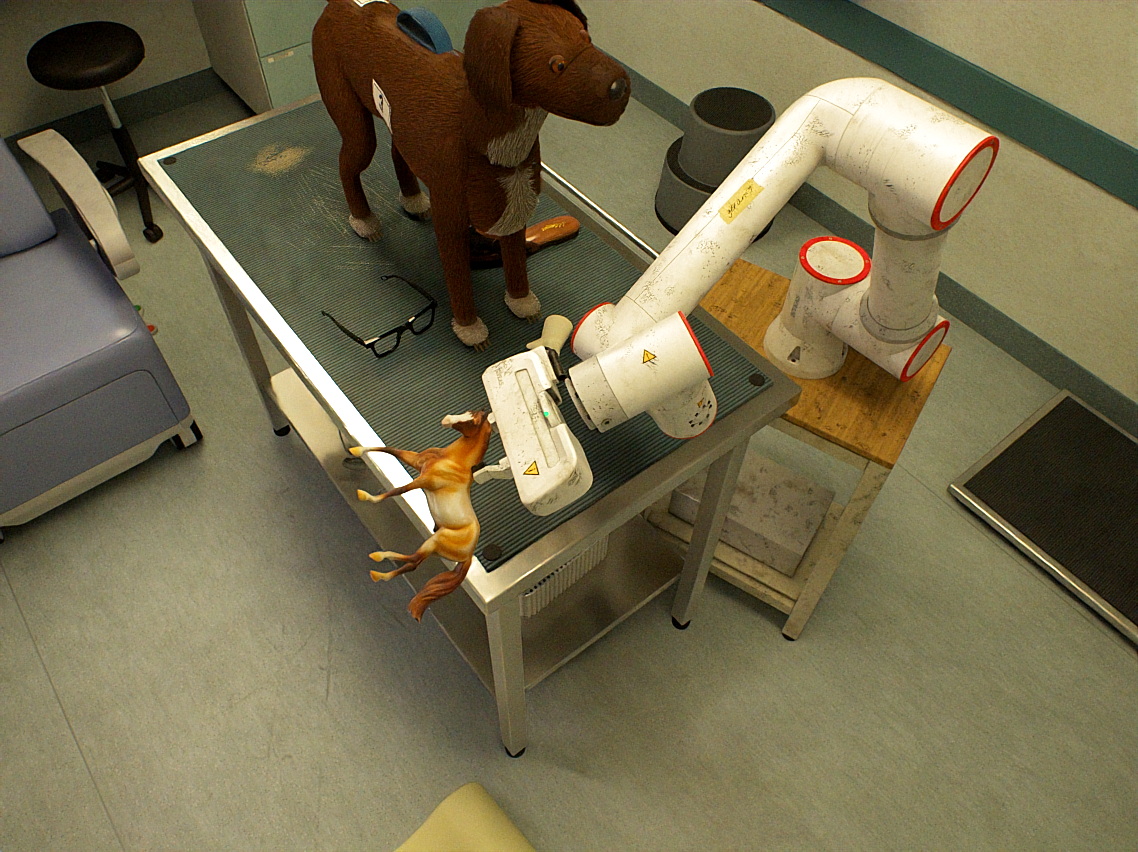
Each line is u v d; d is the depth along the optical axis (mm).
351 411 1260
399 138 1157
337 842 1674
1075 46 1972
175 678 1870
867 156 970
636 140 3176
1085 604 2034
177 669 1883
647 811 1725
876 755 1804
